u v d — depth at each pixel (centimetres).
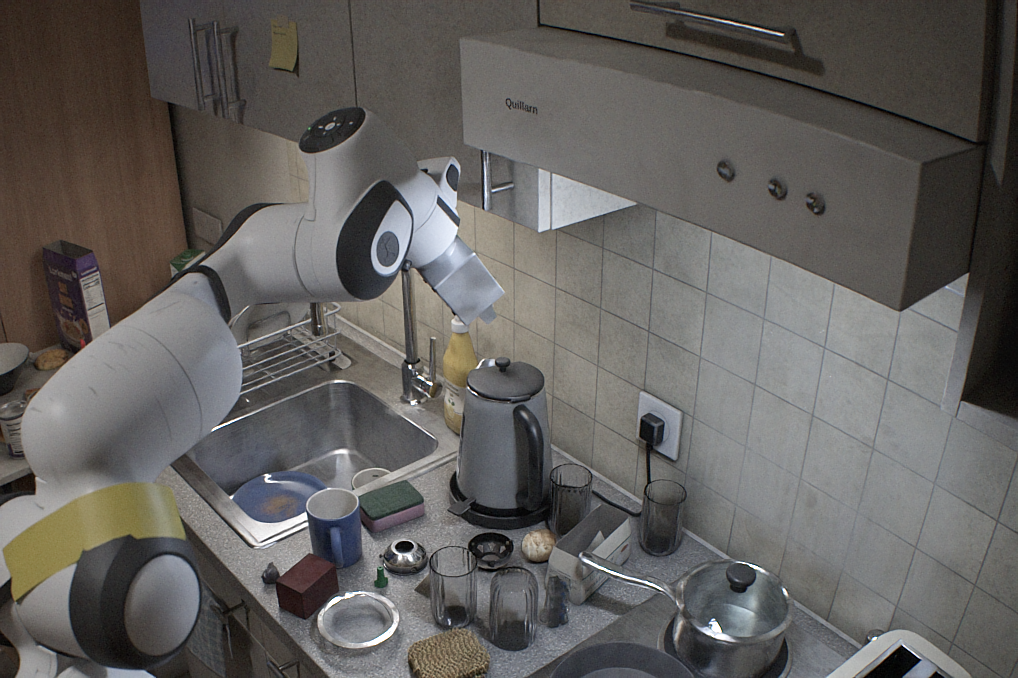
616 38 88.3
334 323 198.7
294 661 149.2
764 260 118.1
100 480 66.0
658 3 76.0
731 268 123.4
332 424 199.6
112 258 262.1
